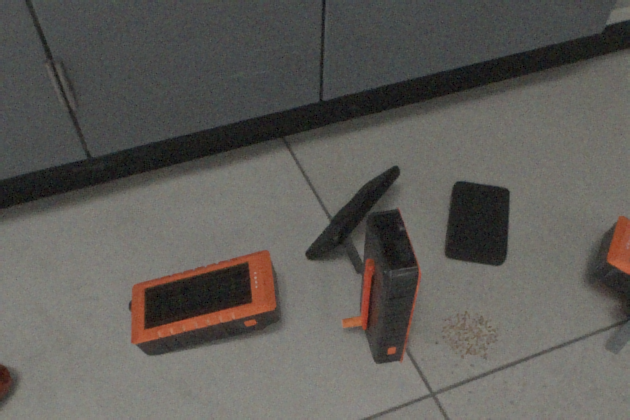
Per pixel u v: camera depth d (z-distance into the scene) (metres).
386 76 0.716
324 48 0.654
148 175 0.774
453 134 0.831
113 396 0.614
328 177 0.782
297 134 0.821
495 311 0.682
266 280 0.608
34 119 0.590
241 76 0.640
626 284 0.648
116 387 0.619
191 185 0.767
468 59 0.745
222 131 0.771
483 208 0.734
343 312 0.675
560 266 0.718
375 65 0.697
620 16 0.813
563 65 0.918
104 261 0.702
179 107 0.642
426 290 0.694
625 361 0.654
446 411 0.617
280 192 0.766
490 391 0.630
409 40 0.687
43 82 0.564
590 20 0.771
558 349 0.659
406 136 0.826
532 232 0.744
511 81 0.894
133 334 0.617
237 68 0.631
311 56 0.654
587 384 0.638
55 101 0.583
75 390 0.616
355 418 0.610
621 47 0.935
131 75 0.592
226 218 0.741
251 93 0.662
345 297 0.686
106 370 0.629
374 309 0.575
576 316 0.682
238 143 0.796
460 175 0.791
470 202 0.739
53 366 0.630
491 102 0.868
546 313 0.683
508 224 0.723
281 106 0.692
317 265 0.708
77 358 0.635
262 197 0.761
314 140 0.816
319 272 0.703
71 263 0.699
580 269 0.717
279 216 0.745
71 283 0.684
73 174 0.736
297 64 0.655
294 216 0.746
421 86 0.840
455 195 0.744
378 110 0.845
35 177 0.719
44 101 0.579
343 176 0.783
